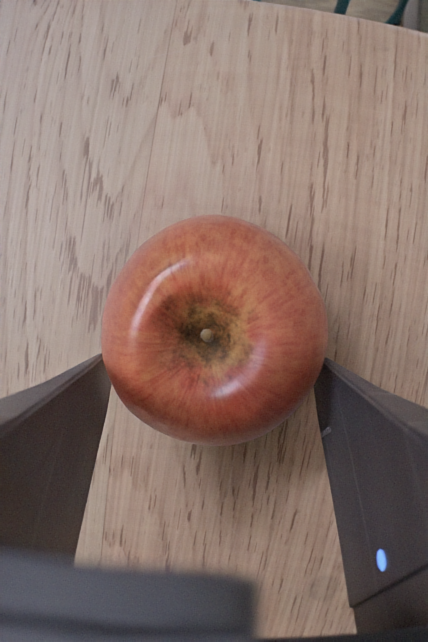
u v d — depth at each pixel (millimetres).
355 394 106
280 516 169
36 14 155
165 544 174
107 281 164
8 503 76
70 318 166
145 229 161
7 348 170
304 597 172
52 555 97
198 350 115
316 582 171
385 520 86
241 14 149
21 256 165
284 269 110
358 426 103
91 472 127
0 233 165
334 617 172
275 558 171
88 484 125
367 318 158
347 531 109
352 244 156
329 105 151
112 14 153
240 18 150
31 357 169
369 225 154
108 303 122
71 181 161
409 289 156
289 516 168
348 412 111
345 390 113
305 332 109
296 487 167
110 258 163
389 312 157
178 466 169
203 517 171
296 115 152
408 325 157
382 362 159
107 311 120
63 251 164
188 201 158
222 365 112
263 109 153
